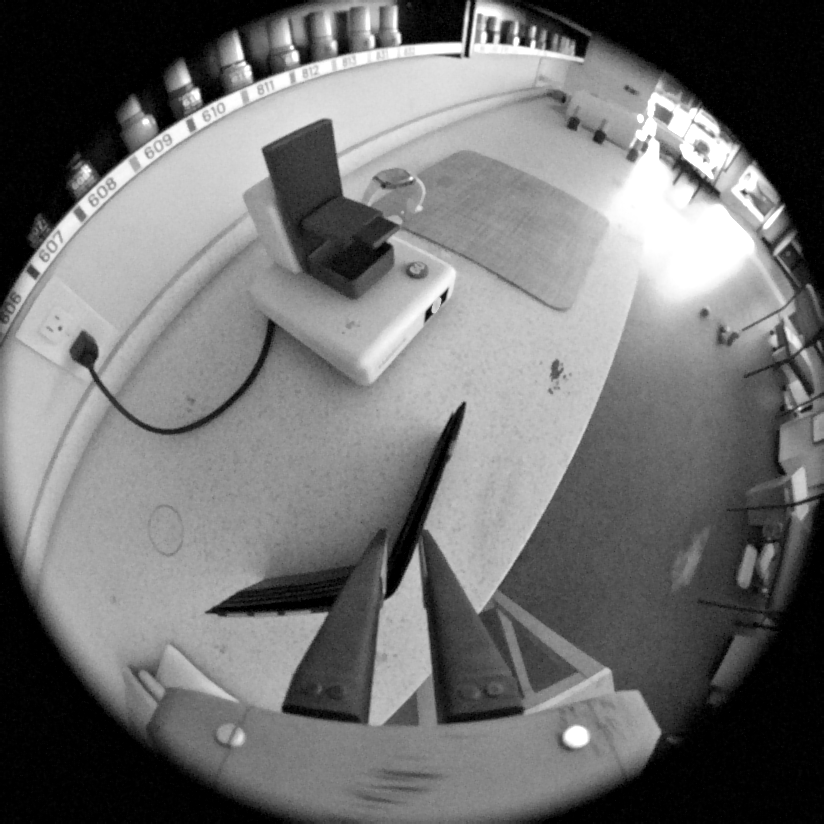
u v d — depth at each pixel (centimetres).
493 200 35.2
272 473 24.1
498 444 25.3
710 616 90.3
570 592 99.9
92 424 23.5
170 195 19.7
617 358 132.1
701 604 93.3
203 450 24.4
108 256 17.6
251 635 19.7
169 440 24.5
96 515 21.4
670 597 96.4
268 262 31.1
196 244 26.6
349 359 22.1
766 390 134.0
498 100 49.0
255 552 22.0
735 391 131.2
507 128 46.0
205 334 28.1
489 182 36.8
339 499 23.7
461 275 30.8
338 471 24.3
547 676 88.5
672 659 85.1
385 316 23.0
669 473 114.8
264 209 17.4
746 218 235.1
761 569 90.1
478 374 27.2
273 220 18.2
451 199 34.8
